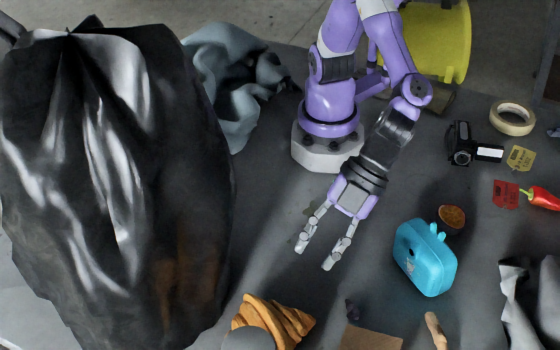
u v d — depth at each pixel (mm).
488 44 3115
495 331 942
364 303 987
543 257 1054
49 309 969
